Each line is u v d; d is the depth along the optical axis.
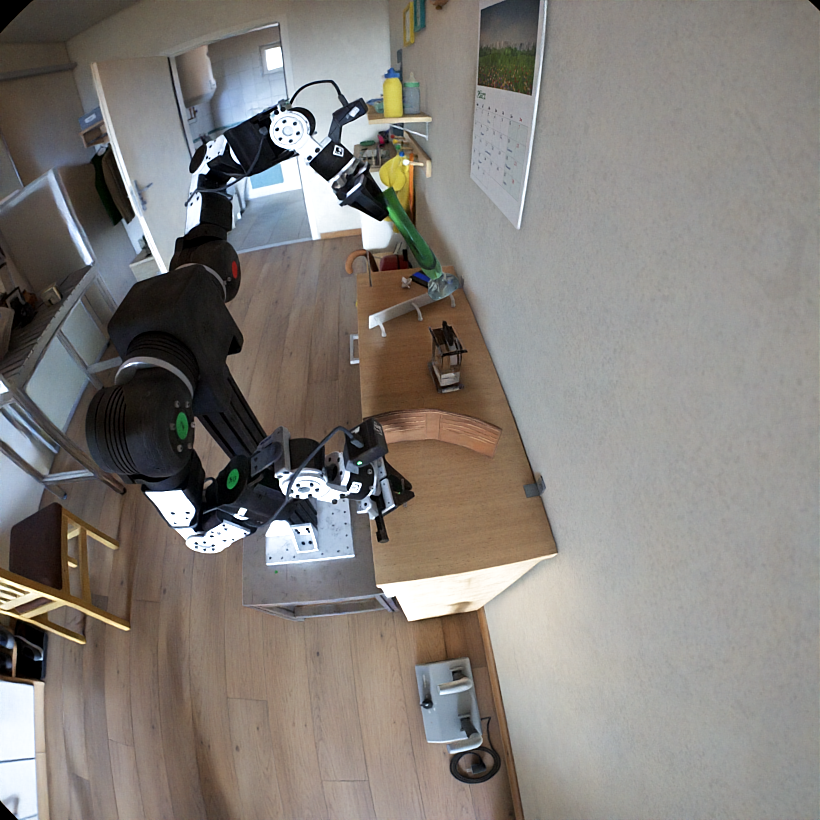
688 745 0.189
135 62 1.023
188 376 0.349
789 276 0.130
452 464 0.638
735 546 0.195
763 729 0.115
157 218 1.799
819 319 0.115
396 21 1.262
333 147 0.401
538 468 0.602
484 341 0.842
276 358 2.035
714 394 0.217
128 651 1.016
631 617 0.332
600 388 0.384
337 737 0.930
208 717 0.915
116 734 0.756
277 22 1.384
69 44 0.793
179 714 0.897
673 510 0.273
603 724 0.359
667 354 0.266
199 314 0.364
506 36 0.343
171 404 0.297
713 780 0.137
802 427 0.138
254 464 0.389
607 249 0.321
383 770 0.857
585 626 0.444
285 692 1.022
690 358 0.238
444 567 0.528
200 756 0.800
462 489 0.608
